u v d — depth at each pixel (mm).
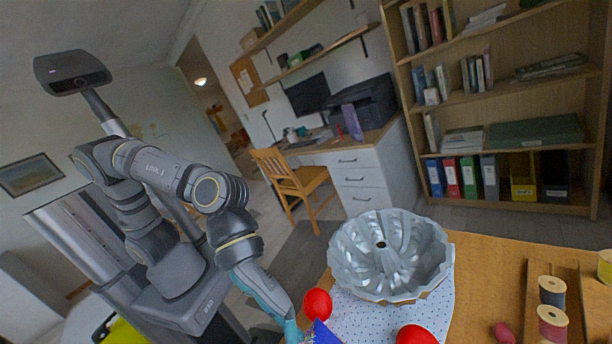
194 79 5785
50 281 2671
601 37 818
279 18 1838
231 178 289
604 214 1070
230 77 2820
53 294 2506
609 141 1101
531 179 1311
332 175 1609
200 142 4002
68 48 2199
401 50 1319
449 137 1395
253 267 258
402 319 401
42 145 2668
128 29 2349
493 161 1198
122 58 2905
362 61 1661
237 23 2253
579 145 973
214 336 832
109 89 3131
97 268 593
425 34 1160
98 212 617
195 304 524
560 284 303
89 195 610
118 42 2500
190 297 547
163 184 311
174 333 716
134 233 502
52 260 2689
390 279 460
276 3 1856
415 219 503
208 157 4094
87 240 587
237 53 2495
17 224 2513
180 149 3760
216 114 7744
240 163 5817
